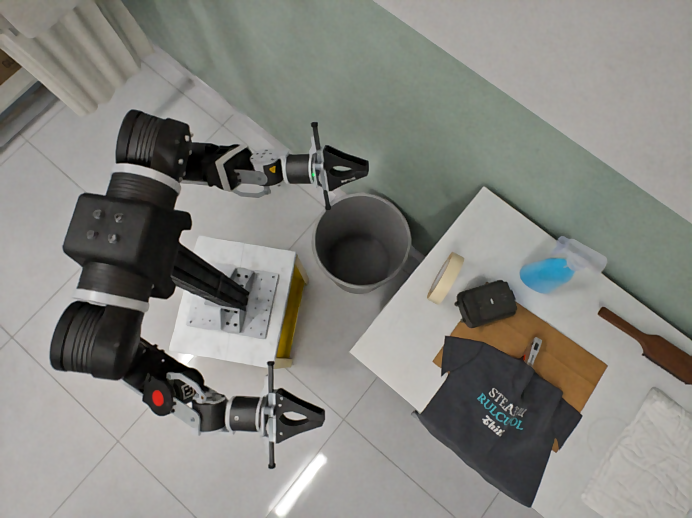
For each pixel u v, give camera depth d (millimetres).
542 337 935
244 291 1297
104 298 613
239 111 1937
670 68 542
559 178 846
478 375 911
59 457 1700
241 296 1273
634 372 924
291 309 1681
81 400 1747
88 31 1470
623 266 931
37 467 1692
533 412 895
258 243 1892
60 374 1769
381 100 1063
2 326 1810
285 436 728
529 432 883
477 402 902
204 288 959
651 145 648
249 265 1388
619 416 904
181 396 764
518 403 863
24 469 1690
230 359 1324
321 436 1721
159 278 682
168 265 706
